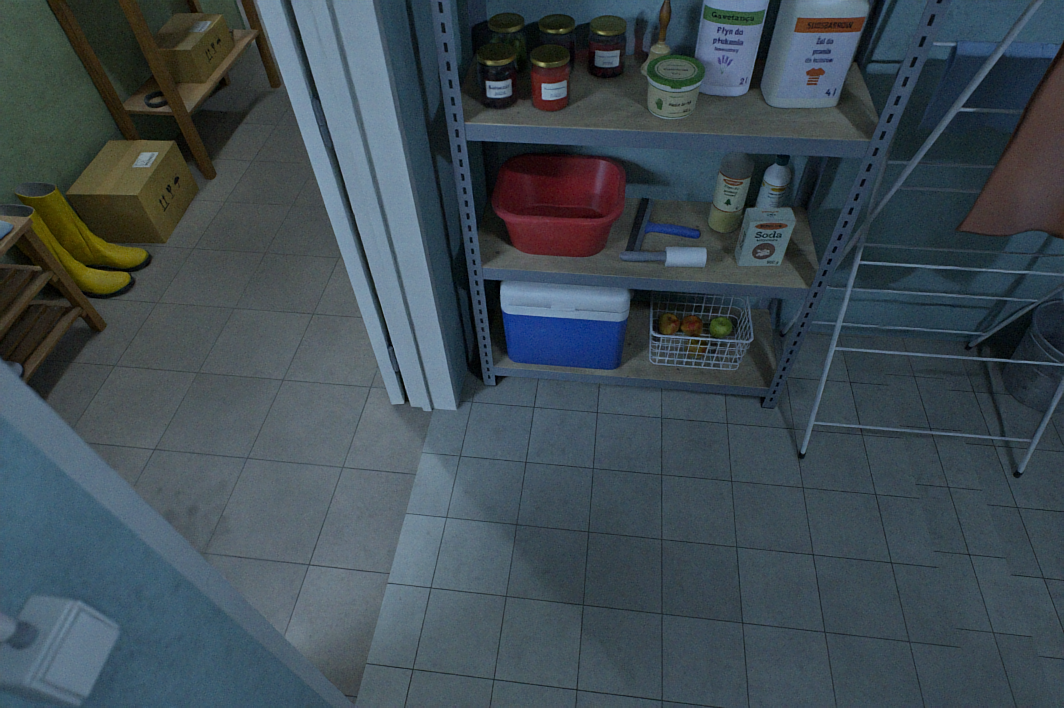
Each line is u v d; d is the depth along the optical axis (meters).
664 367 2.063
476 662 1.619
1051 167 1.168
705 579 1.735
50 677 0.496
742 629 1.652
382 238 1.557
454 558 1.789
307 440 2.044
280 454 2.014
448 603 1.712
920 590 1.702
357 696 1.577
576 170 1.831
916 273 2.029
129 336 2.342
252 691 0.904
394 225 1.537
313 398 2.146
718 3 1.334
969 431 2.002
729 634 1.645
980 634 1.630
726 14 1.342
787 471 1.931
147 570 0.667
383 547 1.814
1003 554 1.757
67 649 0.511
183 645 0.738
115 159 2.631
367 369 2.218
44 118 2.429
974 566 1.738
